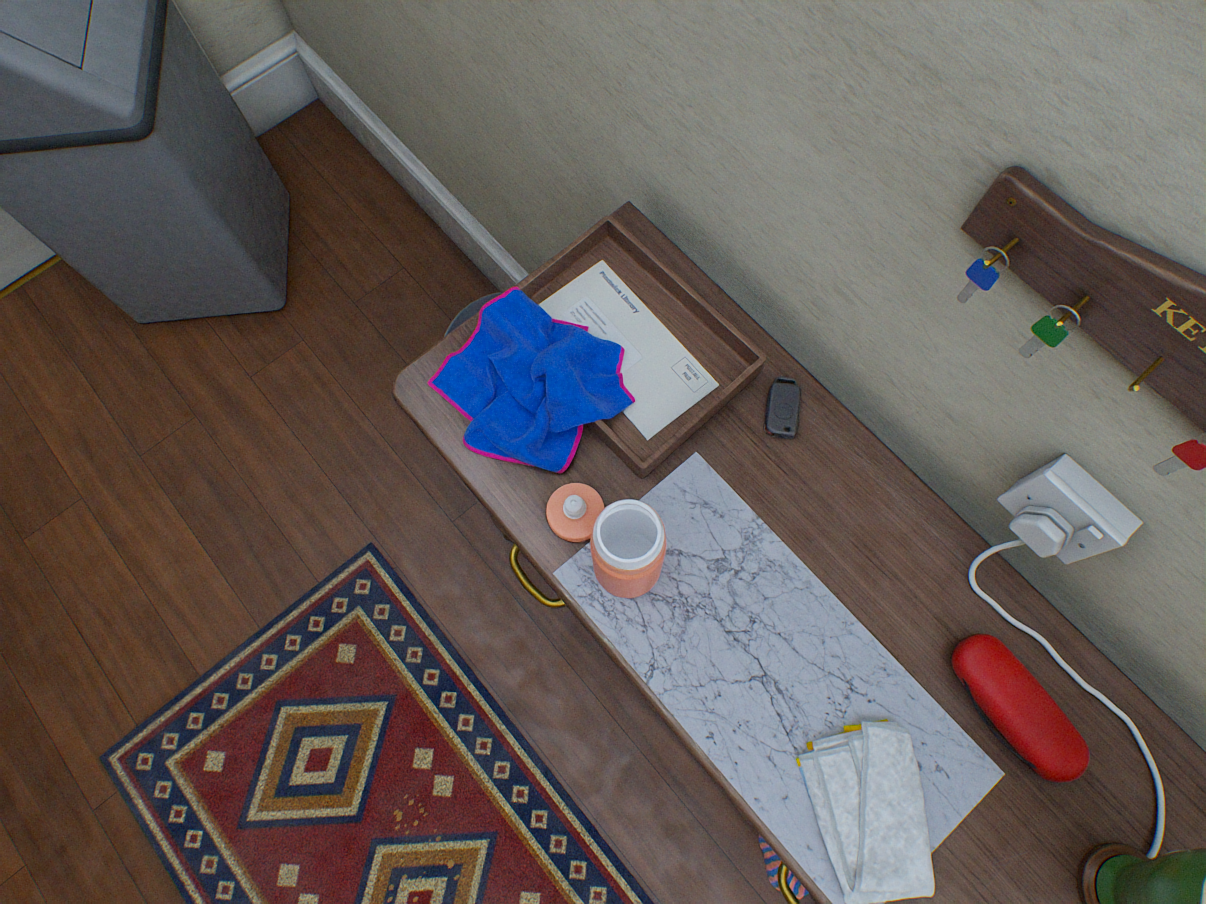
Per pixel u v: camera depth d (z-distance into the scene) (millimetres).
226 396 1802
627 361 922
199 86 1505
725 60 725
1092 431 660
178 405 1797
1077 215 532
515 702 1571
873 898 723
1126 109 466
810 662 814
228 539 1692
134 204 1454
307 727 1558
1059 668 808
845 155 682
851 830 743
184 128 1426
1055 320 567
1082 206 531
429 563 1667
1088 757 751
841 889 745
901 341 791
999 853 754
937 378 783
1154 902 622
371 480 1729
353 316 1863
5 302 1895
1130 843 754
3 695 1594
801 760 776
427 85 1410
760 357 886
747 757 785
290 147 2029
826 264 807
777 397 896
